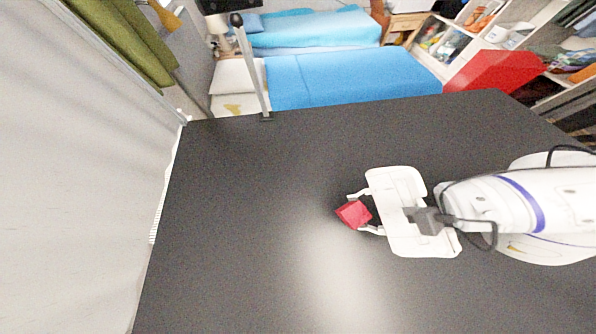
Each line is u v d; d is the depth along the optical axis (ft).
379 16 6.838
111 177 1.049
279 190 1.401
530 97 5.075
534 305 0.950
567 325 0.901
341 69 4.405
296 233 1.209
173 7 3.466
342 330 0.923
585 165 0.501
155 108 1.564
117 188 1.069
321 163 1.534
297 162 1.550
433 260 1.087
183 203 1.369
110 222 0.999
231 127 1.838
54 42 0.919
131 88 1.342
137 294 1.742
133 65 1.642
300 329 0.931
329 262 1.103
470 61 4.796
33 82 0.799
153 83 1.843
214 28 4.604
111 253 0.963
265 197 1.371
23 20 0.815
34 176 0.730
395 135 1.687
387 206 0.835
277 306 0.989
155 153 1.433
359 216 0.928
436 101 1.950
